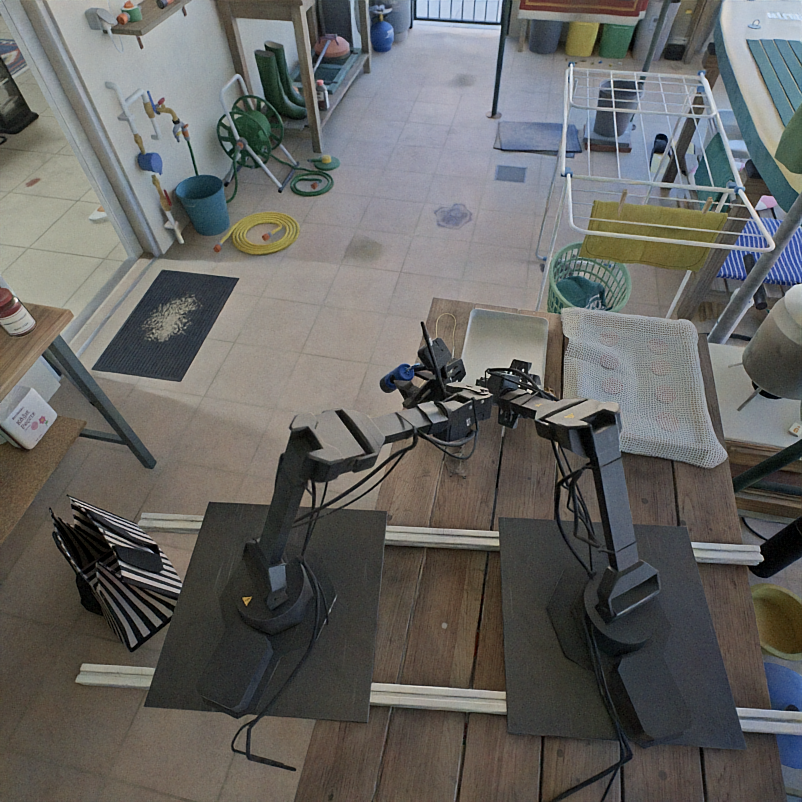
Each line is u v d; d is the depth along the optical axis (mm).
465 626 980
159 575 1655
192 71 2864
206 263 2824
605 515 790
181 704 875
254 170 3390
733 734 841
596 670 853
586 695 877
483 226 2998
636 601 830
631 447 1177
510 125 3688
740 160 3178
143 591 1632
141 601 1658
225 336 2493
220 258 2849
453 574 1039
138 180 2593
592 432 739
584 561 1014
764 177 1822
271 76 3300
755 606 1718
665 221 1417
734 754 856
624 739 823
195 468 2061
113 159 2437
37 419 1759
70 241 2955
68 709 1567
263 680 888
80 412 2232
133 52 2426
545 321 1433
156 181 2638
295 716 863
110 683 901
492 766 850
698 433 1175
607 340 1368
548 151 3476
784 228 1323
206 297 2653
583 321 1392
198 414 2219
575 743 867
